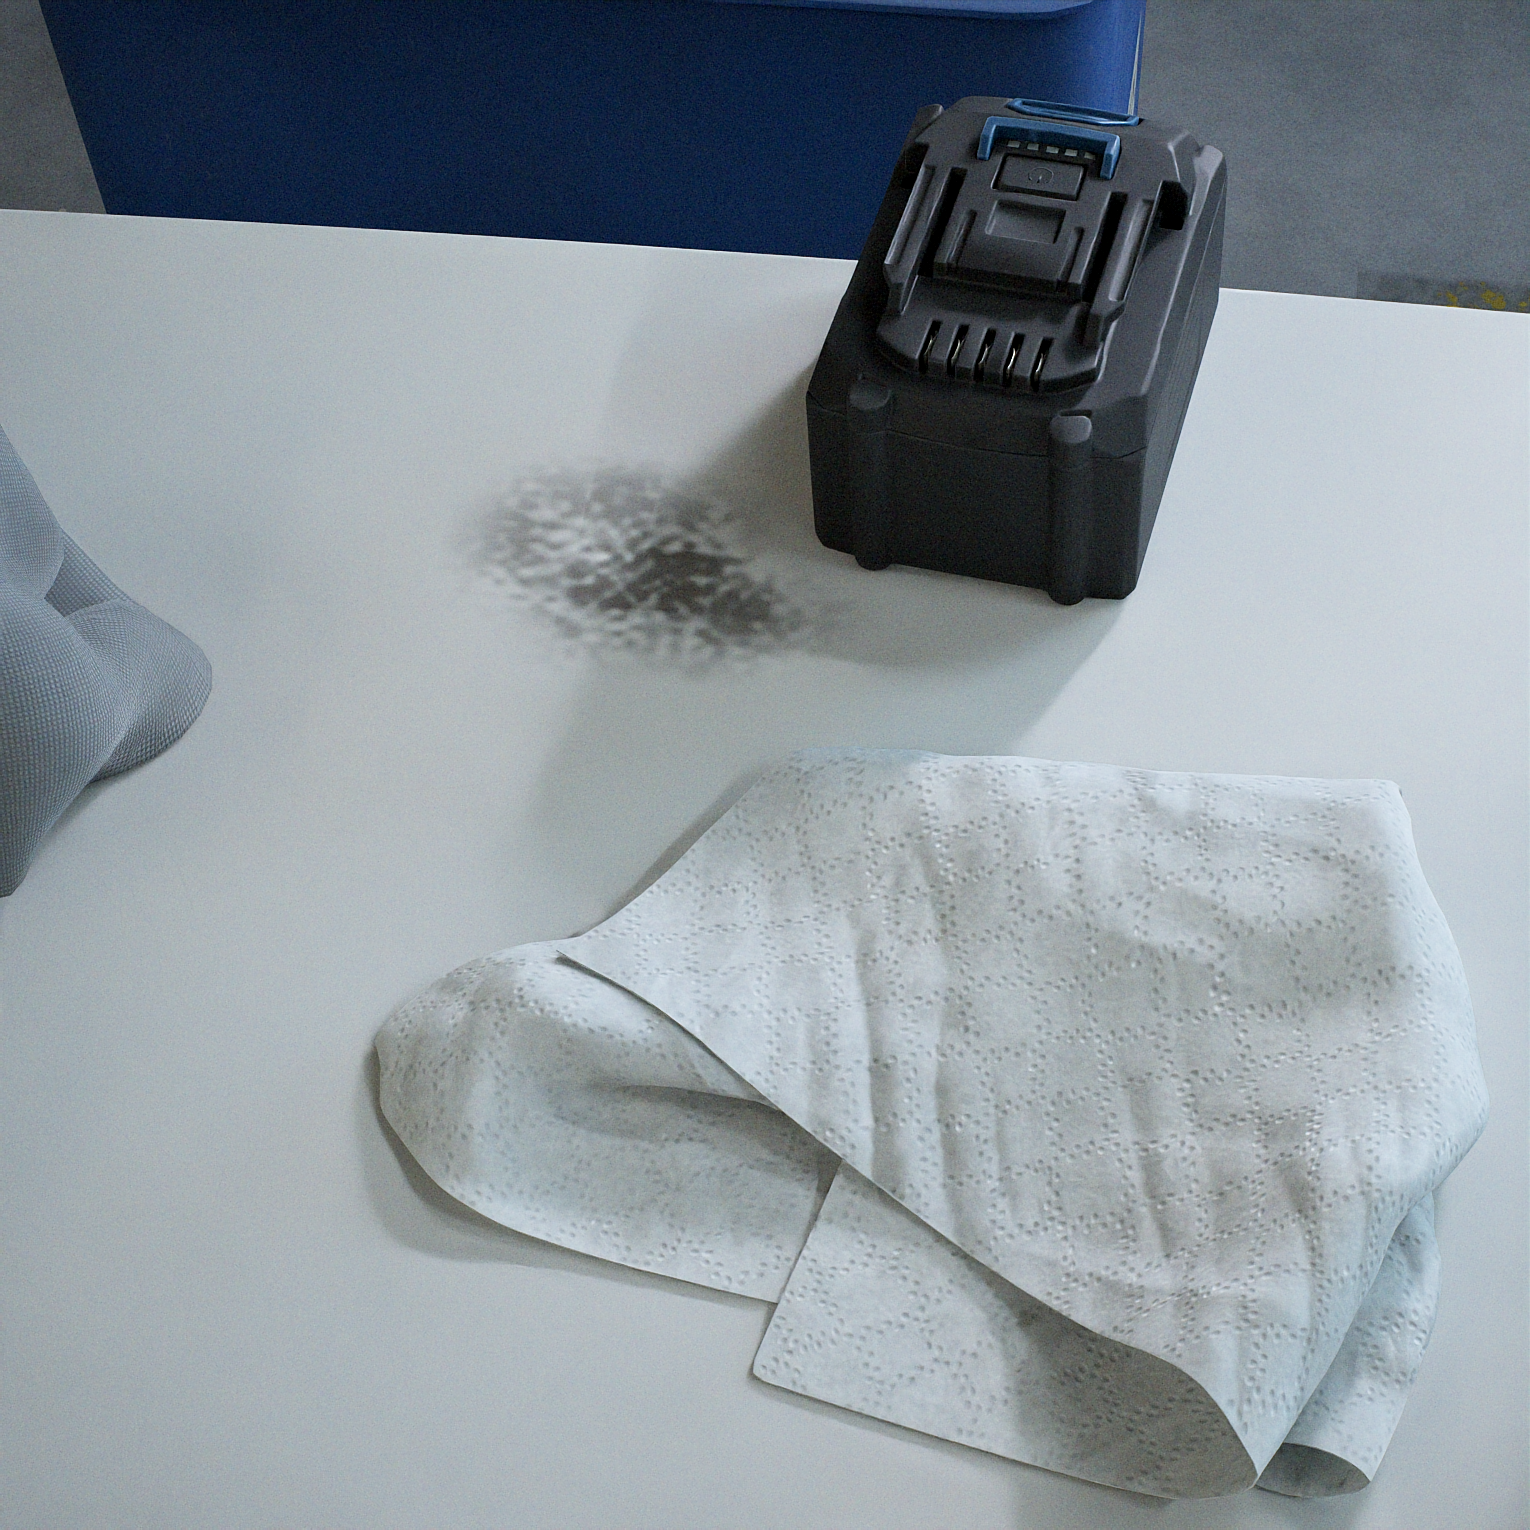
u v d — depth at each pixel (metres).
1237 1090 0.676
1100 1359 0.657
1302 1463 0.641
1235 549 0.799
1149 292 0.779
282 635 0.797
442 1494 0.649
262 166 1.293
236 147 1.287
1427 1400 0.650
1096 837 0.712
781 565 0.803
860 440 0.767
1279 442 0.822
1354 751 0.757
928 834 0.725
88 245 0.894
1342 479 0.813
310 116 1.269
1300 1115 0.663
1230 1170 0.662
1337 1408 0.637
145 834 0.760
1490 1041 0.704
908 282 0.772
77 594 0.808
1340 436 0.822
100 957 0.738
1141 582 0.794
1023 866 0.713
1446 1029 0.672
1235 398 0.832
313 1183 0.697
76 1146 0.706
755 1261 0.678
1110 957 0.698
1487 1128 0.690
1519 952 0.719
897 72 1.206
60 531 0.783
